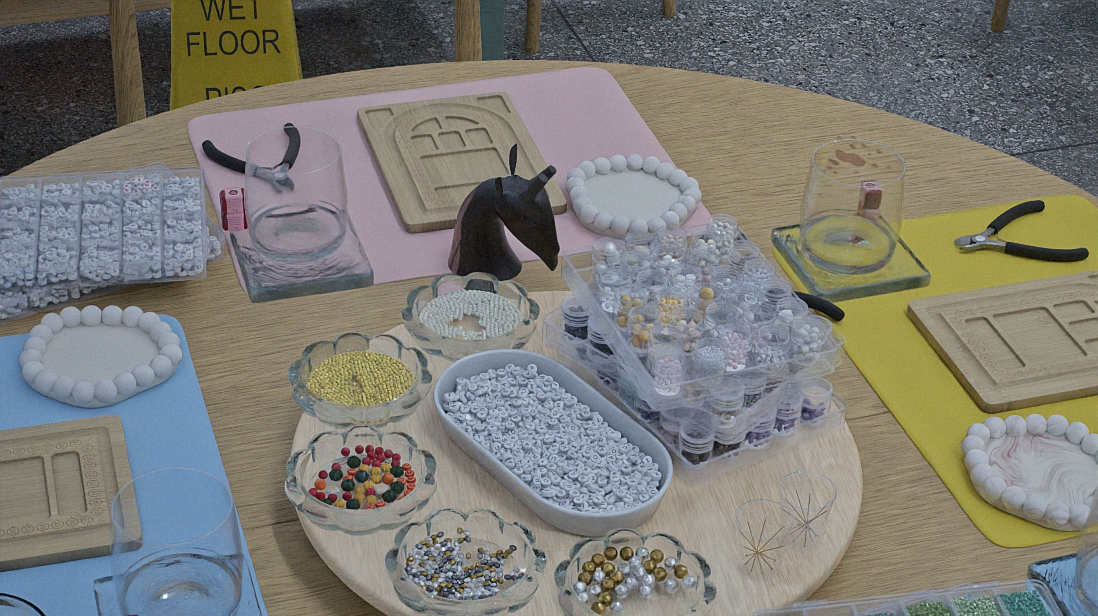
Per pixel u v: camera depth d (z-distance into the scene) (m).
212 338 1.575
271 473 1.447
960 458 1.484
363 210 1.728
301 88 1.897
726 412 1.384
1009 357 1.575
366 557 1.326
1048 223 1.747
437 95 1.893
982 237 1.711
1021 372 1.555
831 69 3.536
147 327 1.560
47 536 1.372
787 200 1.766
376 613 1.335
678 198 1.730
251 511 1.413
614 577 1.298
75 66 3.457
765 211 1.750
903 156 1.832
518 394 1.443
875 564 1.390
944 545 1.408
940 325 1.607
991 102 3.459
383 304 1.619
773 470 1.411
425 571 1.302
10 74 3.427
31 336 1.544
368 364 1.482
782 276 1.670
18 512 1.392
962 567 1.390
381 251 1.679
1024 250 1.697
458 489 1.384
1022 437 1.494
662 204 1.738
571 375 1.451
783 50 3.587
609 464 1.385
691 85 1.926
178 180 1.692
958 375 1.559
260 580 1.357
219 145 1.807
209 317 1.598
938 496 1.450
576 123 1.859
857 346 1.592
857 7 3.732
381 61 3.506
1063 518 1.412
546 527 1.355
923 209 1.761
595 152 1.818
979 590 1.372
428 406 1.457
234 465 1.453
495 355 1.470
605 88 1.914
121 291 1.622
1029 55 3.602
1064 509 1.413
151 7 3.197
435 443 1.423
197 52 2.735
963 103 3.453
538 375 1.471
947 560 1.395
